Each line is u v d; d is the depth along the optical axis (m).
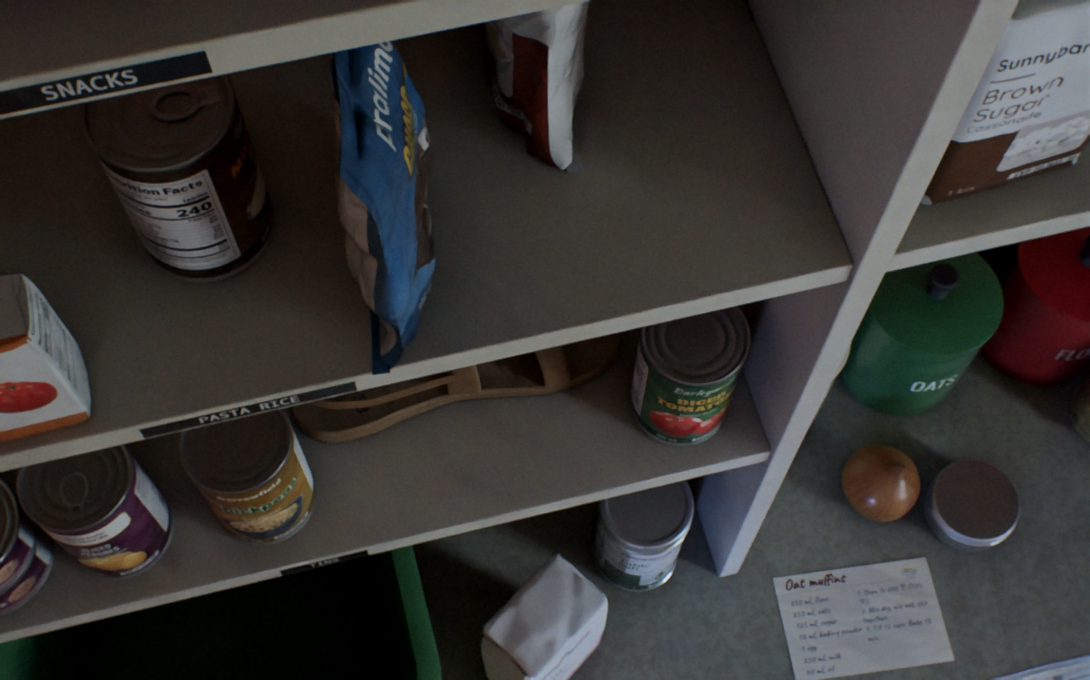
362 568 1.267
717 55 0.788
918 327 1.205
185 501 0.965
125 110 0.643
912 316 1.208
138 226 0.688
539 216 0.741
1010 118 0.670
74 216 0.744
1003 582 1.258
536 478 0.970
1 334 0.606
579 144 0.762
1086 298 1.216
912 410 1.316
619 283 0.722
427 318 0.714
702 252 0.730
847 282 0.743
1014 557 1.269
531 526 1.288
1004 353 1.323
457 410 0.994
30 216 0.745
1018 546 1.273
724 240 0.733
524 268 0.726
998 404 1.338
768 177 0.750
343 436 0.971
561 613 1.080
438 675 1.057
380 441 0.984
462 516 0.958
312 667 1.226
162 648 1.236
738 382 1.002
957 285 1.220
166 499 0.966
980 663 1.225
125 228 0.740
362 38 0.463
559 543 1.280
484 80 0.782
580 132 0.765
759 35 0.795
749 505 1.081
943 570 1.264
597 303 0.716
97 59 0.443
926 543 1.276
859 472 1.248
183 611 1.251
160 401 0.694
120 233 0.739
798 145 0.760
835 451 1.318
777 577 1.262
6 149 0.765
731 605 1.251
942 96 0.583
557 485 0.967
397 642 1.152
